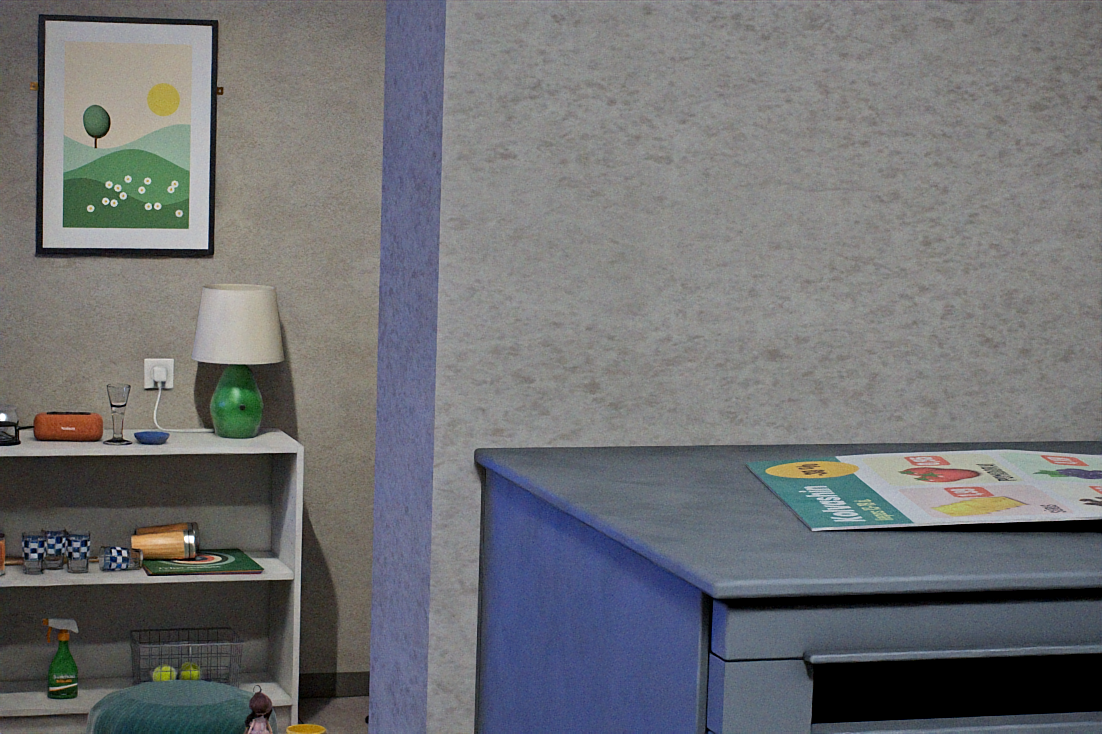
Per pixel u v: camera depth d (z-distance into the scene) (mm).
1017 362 1205
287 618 7955
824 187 1169
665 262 1153
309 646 8274
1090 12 1195
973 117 1185
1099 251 1209
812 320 1175
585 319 1146
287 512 7950
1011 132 1191
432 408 1136
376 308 8208
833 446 1173
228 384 7909
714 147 1153
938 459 1102
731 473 1091
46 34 7826
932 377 1194
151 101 7932
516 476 1078
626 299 1150
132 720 6597
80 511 8008
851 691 1194
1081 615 916
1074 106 1198
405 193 1178
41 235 7880
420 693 1157
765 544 938
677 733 916
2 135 7839
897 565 908
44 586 8004
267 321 7866
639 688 952
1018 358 1205
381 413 1220
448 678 1148
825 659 884
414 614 1166
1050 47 1191
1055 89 1194
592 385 1151
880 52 1169
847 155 1171
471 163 1124
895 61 1172
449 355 1132
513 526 1097
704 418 1166
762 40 1154
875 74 1170
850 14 1163
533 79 1128
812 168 1167
